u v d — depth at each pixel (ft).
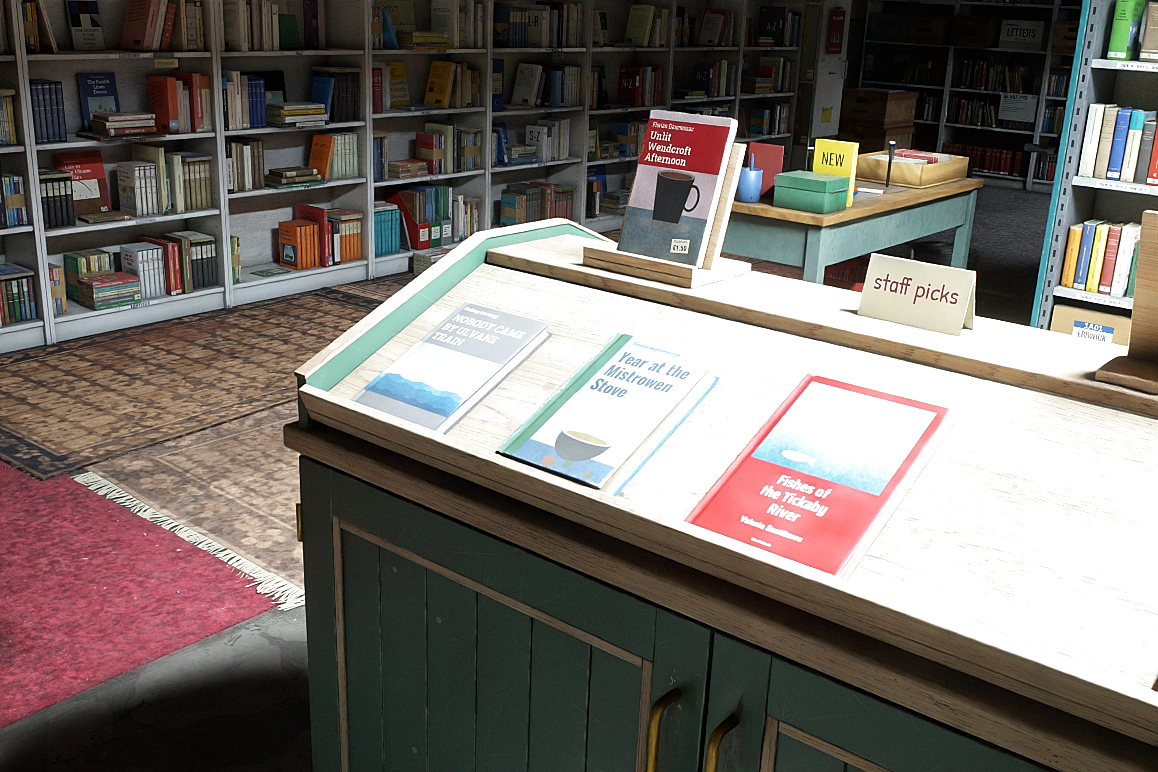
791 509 3.381
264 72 16.742
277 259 17.775
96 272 15.086
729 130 4.599
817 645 3.166
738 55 24.883
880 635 3.075
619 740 3.801
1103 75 11.897
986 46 30.093
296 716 7.217
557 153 21.113
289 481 10.635
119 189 15.115
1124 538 3.108
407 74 18.926
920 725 3.037
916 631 2.968
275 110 16.205
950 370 5.403
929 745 3.033
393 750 4.652
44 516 9.723
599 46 21.409
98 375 13.272
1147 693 2.624
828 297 4.477
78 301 15.079
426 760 4.525
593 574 3.654
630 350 4.118
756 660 3.339
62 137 13.944
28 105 13.387
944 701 2.952
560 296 4.714
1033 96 30.015
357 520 4.423
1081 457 3.376
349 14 17.080
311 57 17.382
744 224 11.413
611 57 22.904
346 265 17.761
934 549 3.231
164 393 12.775
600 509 3.573
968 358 3.783
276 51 15.884
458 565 4.098
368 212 17.812
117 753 6.786
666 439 3.853
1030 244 23.313
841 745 3.214
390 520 4.291
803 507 3.376
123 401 12.479
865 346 4.011
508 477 3.812
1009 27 29.990
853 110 27.904
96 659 7.703
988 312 17.821
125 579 8.759
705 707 3.522
